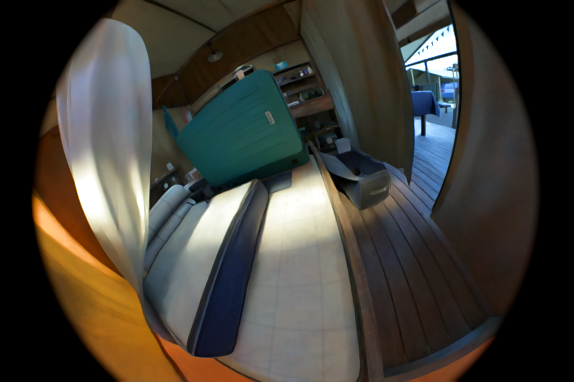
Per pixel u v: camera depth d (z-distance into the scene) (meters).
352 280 0.200
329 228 0.336
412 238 0.440
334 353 0.080
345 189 0.879
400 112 0.536
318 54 0.994
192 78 1.372
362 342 0.082
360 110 0.964
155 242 0.422
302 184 0.586
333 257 0.260
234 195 0.494
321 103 1.424
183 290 0.168
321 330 0.128
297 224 0.401
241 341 0.130
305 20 0.564
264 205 0.513
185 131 0.460
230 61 1.276
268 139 0.533
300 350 0.101
